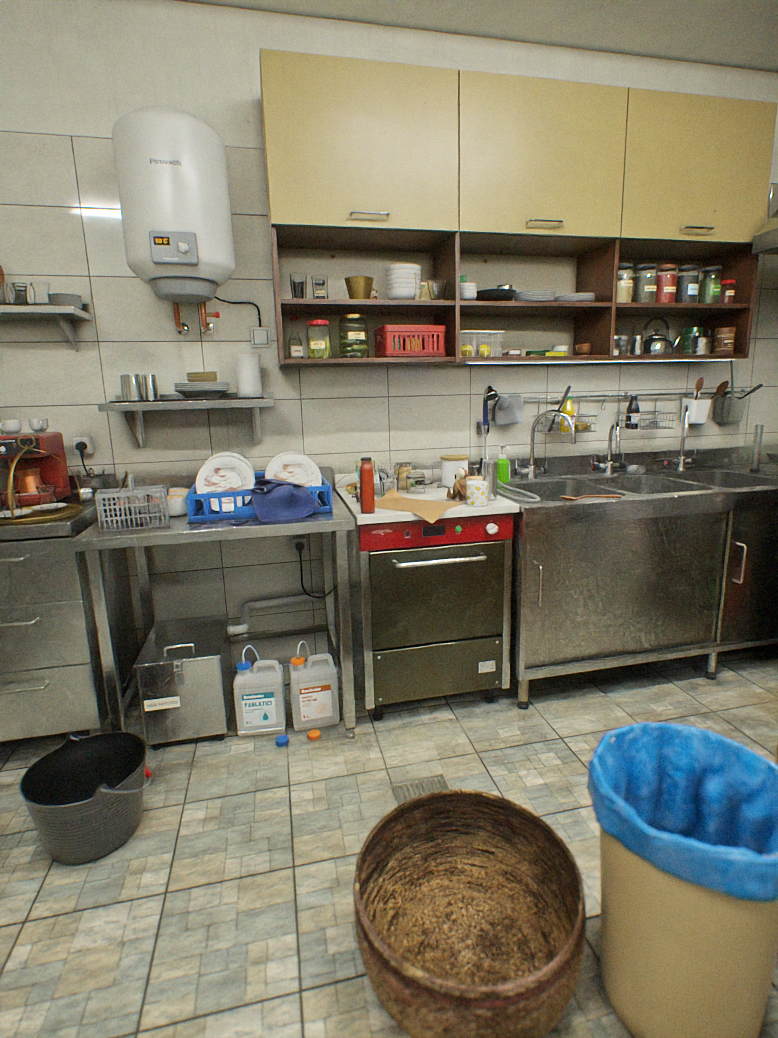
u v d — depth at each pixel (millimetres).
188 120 1829
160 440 2356
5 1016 1170
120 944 1319
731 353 2581
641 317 2737
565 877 1277
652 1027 1056
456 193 2113
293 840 1614
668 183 2294
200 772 1918
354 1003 1178
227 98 2168
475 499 2032
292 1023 1143
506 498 2210
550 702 2293
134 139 1808
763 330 2912
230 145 2201
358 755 1987
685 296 2465
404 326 2238
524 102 2104
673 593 2297
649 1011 1053
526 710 2240
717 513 2268
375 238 2205
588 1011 1152
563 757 1948
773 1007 1150
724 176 2344
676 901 964
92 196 2131
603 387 2770
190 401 2103
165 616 2506
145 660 1985
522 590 2100
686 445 2944
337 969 1249
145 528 1827
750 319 2528
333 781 1857
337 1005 1175
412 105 2019
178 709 2017
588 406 2772
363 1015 1155
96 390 2265
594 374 2745
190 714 2031
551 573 2148
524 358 2329
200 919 1377
